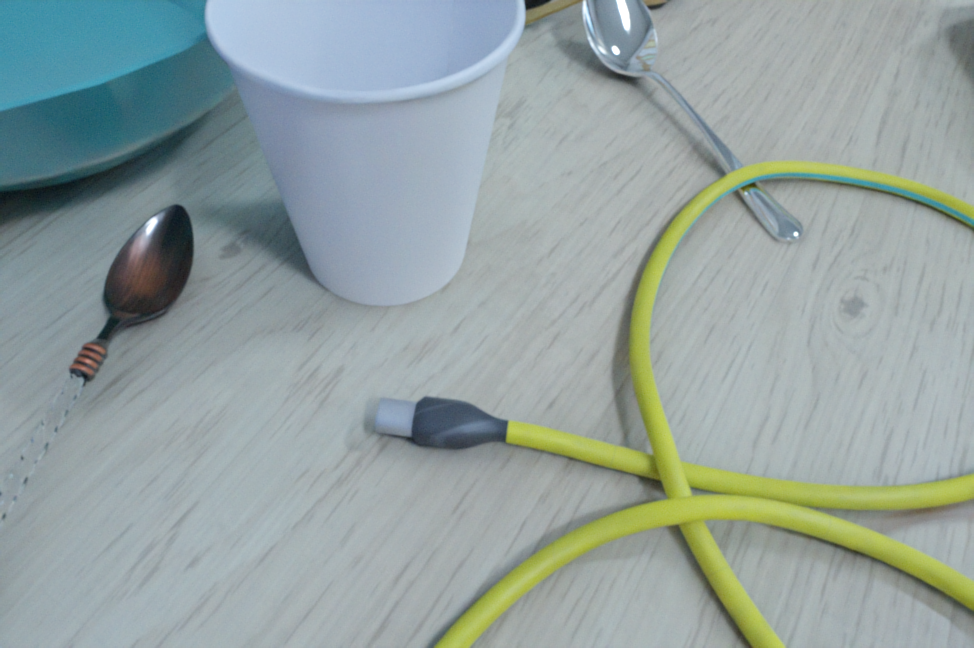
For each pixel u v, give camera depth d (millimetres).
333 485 213
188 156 294
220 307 250
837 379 242
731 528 210
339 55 248
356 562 200
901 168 306
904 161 309
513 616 193
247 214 276
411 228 222
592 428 228
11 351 236
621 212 285
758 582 201
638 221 282
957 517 214
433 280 250
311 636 189
